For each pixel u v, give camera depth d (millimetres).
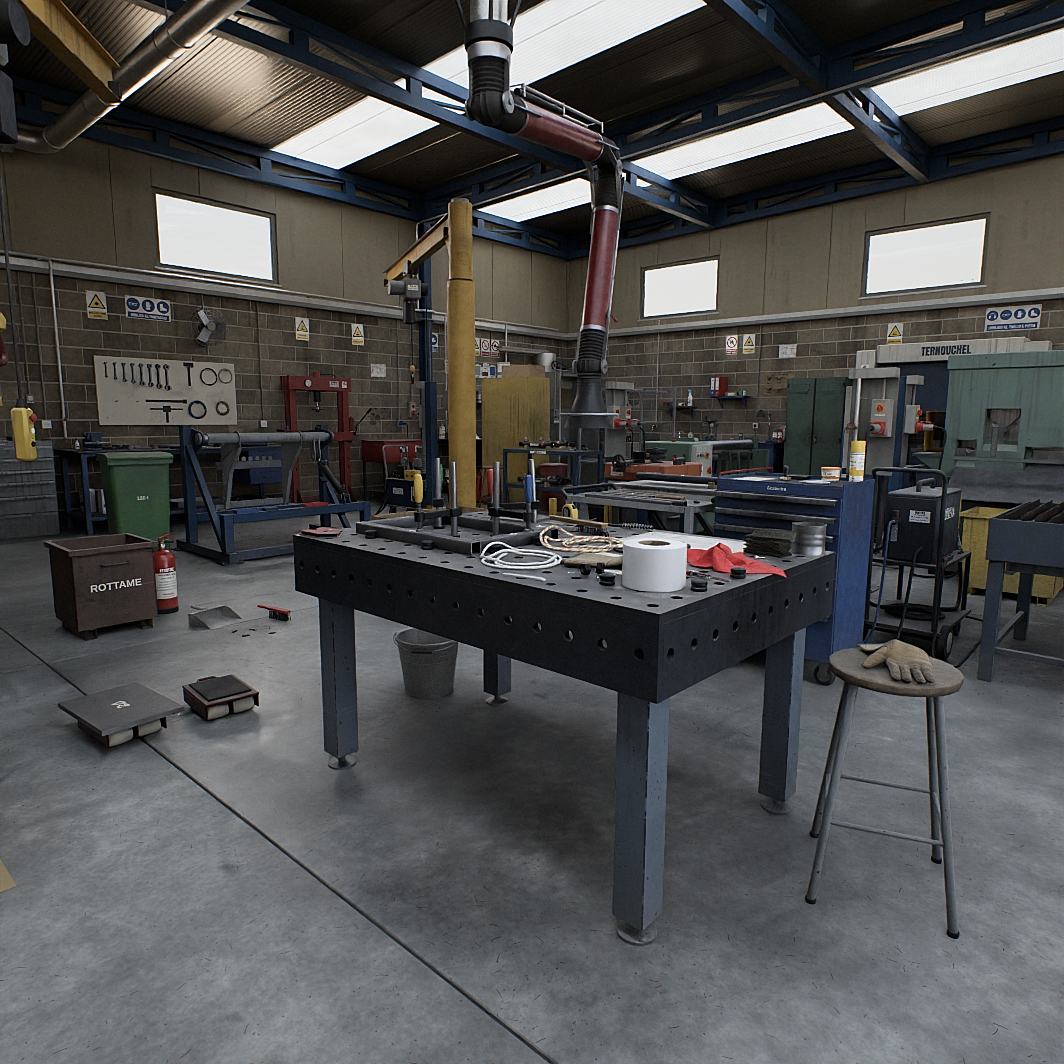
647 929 1791
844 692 2070
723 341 12000
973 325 9596
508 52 3243
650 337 12929
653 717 1670
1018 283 9243
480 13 3185
